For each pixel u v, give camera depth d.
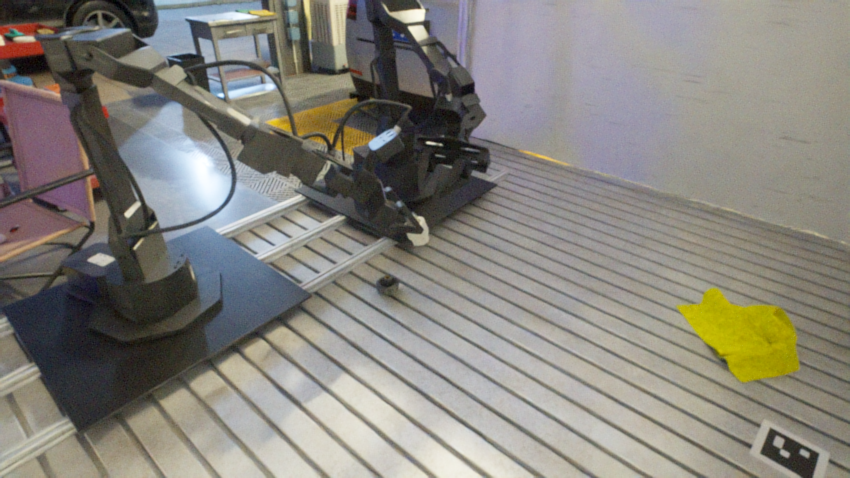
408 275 0.964
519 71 1.437
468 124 0.924
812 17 0.968
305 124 4.066
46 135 2.054
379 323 0.842
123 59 0.602
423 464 0.617
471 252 1.046
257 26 4.556
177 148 3.585
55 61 0.591
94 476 0.602
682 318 0.857
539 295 0.911
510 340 0.811
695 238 1.088
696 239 1.085
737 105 1.112
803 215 1.115
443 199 1.191
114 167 0.713
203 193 2.952
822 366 0.763
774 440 0.649
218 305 0.842
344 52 5.470
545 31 1.342
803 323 0.848
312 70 5.750
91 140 0.673
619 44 1.226
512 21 1.391
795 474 0.608
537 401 0.701
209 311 0.828
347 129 3.964
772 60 1.037
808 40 0.985
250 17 4.454
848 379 0.741
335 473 0.606
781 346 0.750
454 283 0.942
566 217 1.169
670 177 1.268
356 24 3.761
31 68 5.734
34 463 0.617
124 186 0.736
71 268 0.844
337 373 0.745
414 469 0.610
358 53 3.839
